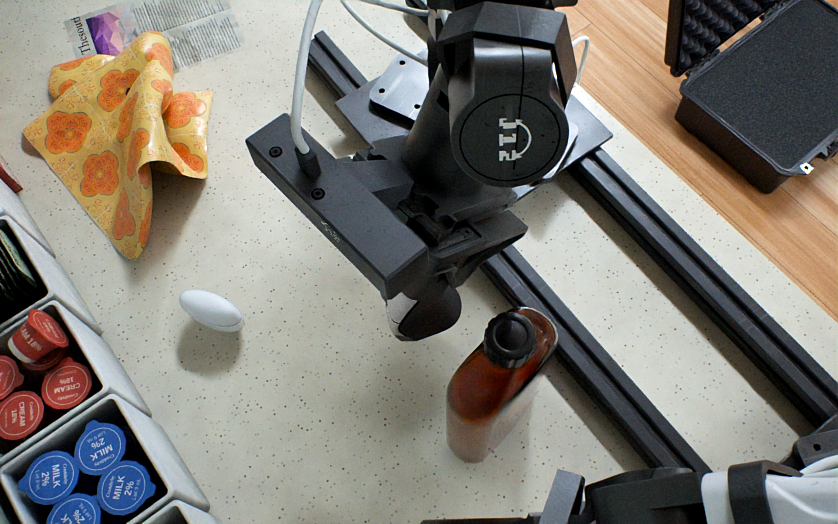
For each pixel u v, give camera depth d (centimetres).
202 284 69.9
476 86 34.0
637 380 65.3
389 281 37.7
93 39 82.7
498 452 62.8
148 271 70.5
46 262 63.9
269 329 67.8
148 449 53.4
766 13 177.7
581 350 63.9
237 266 70.6
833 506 26.4
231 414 64.6
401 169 45.5
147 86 70.3
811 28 176.4
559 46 34.3
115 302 69.2
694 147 177.2
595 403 64.1
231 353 66.9
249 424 64.2
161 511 51.6
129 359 66.8
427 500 61.3
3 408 55.9
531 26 34.1
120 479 52.8
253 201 73.6
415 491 61.6
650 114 181.4
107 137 73.8
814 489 27.0
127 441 55.9
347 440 63.4
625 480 33.3
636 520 31.2
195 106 77.6
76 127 76.4
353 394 65.1
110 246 71.7
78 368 57.0
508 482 61.8
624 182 70.3
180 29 83.2
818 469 34.1
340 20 83.4
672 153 176.6
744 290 65.4
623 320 67.6
